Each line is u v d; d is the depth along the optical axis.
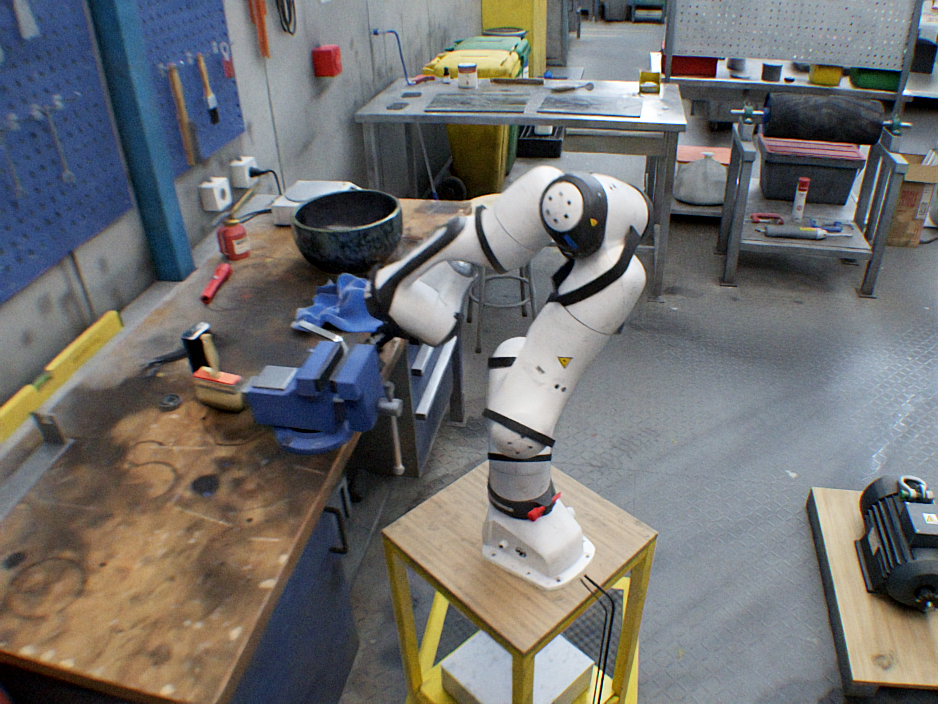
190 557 1.153
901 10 3.299
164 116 1.910
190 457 1.361
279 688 1.322
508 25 6.021
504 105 3.279
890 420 2.721
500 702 1.573
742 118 3.398
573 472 2.564
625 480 2.519
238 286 1.940
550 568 1.279
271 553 1.158
